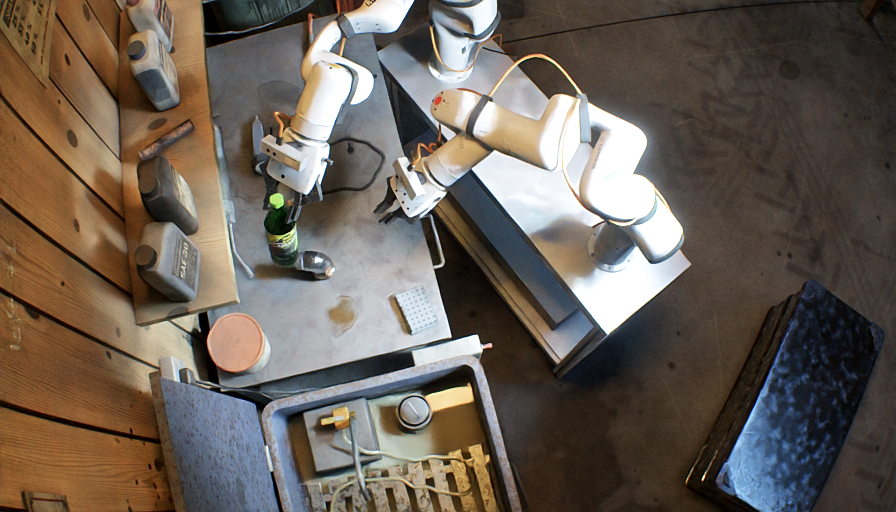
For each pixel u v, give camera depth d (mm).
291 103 1877
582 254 1814
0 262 777
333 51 1929
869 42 3036
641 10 3029
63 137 1072
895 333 2562
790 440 2105
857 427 2444
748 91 2906
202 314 1763
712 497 2315
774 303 2609
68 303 981
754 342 2554
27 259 865
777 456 2090
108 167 1285
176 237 1161
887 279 2637
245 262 1739
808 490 2049
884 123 2881
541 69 2921
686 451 2438
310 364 1661
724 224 2710
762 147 2820
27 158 914
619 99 2880
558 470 2424
